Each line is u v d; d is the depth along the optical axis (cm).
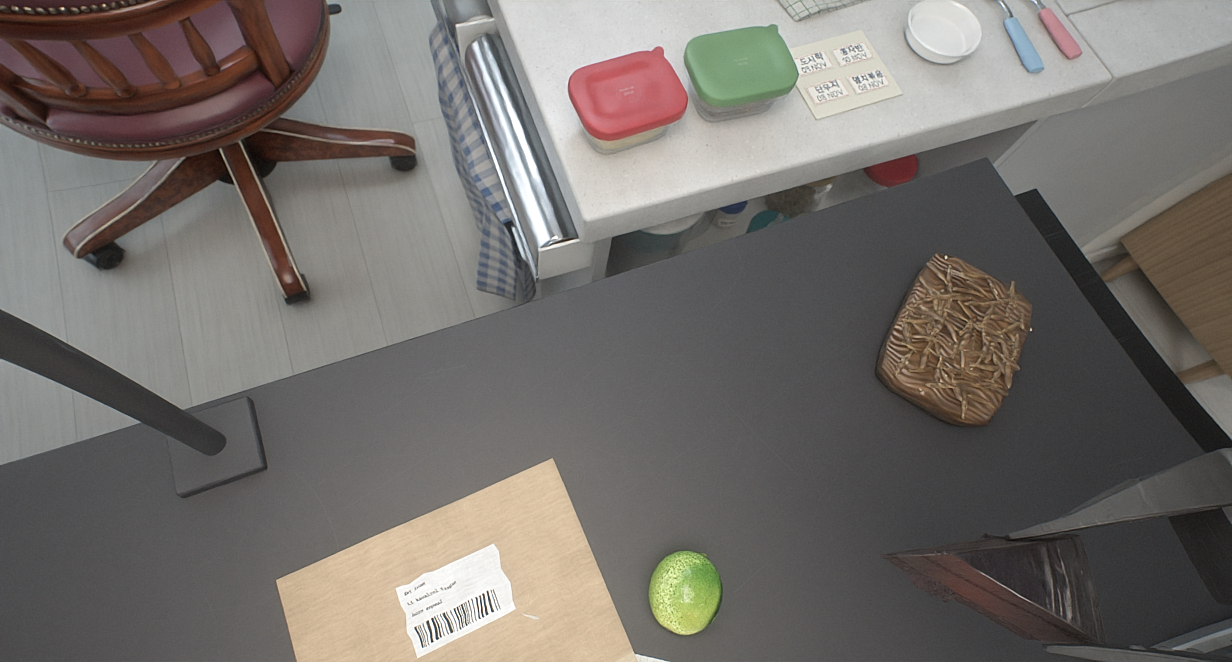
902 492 59.6
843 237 69.1
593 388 60.1
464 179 111.1
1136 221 156.2
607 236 72.4
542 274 80.8
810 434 60.7
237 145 144.8
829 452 60.3
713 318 64.1
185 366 143.7
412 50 181.5
